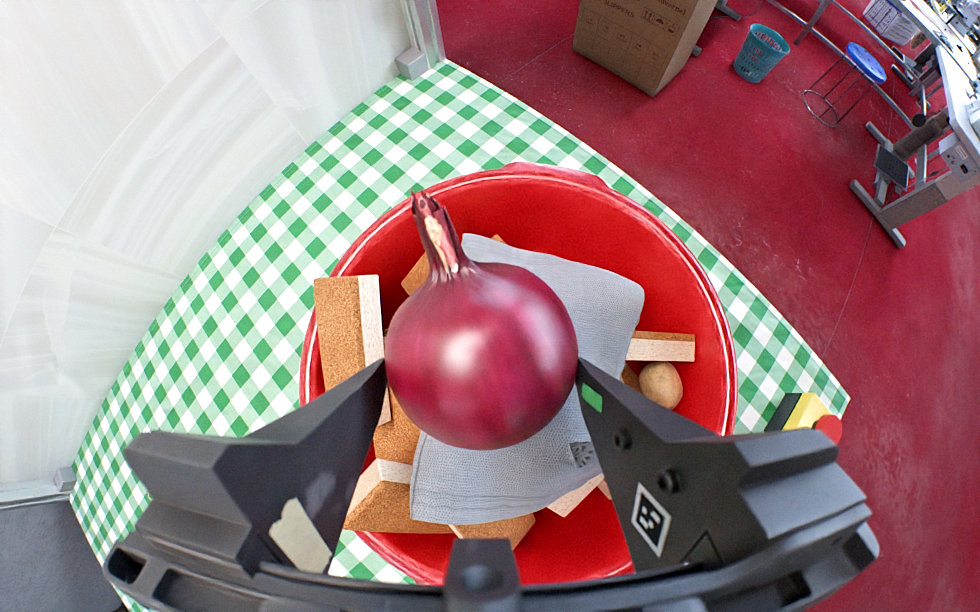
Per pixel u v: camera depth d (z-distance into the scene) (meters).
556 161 0.449
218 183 0.395
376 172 0.461
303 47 0.347
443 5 1.620
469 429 0.098
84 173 0.225
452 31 1.552
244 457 0.052
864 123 1.346
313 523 0.073
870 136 1.324
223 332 0.424
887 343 1.074
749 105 1.373
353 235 0.441
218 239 0.457
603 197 0.283
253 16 0.267
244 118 0.360
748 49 1.360
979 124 0.449
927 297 1.094
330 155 0.474
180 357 0.420
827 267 1.173
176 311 0.436
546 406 0.102
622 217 0.288
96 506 0.371
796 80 1.419
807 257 1.188
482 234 0.367
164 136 0.286
